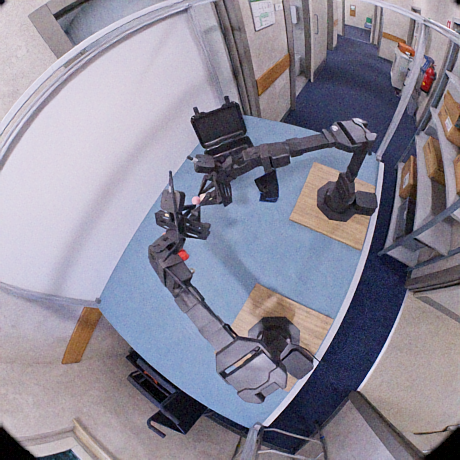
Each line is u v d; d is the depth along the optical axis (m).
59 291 0.628
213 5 0.758
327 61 2.966
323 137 0.437
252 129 1.122
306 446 0.688
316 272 0.711
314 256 0.740
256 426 0.445
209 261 0.837
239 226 0.874
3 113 0.240
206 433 0.834
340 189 0.700
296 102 2.454
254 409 0.508
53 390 0.450
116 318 0.808
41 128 0.381
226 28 0.943
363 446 0.301
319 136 0.442
